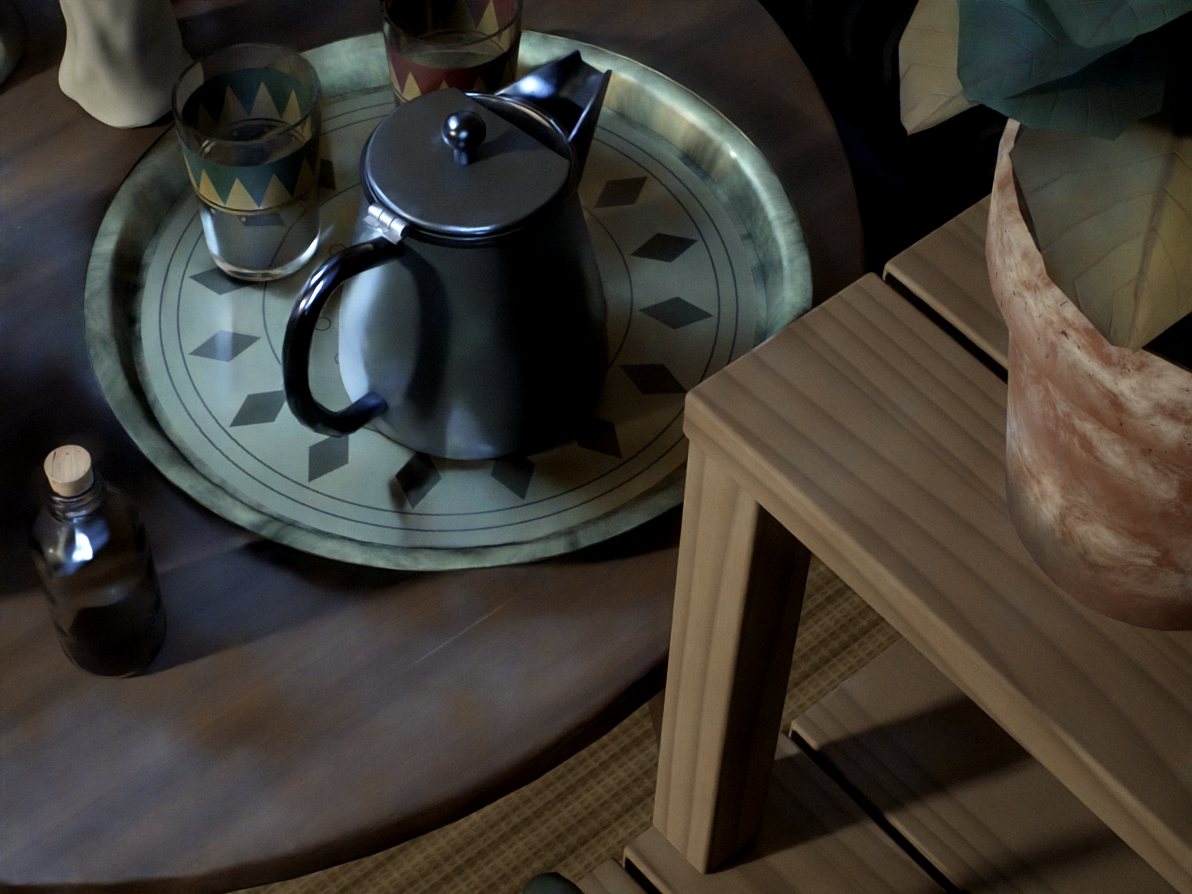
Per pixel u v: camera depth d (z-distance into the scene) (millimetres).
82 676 763
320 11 978
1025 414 506
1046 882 756
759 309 870
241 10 978
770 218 882
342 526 801
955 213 1320
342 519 803
